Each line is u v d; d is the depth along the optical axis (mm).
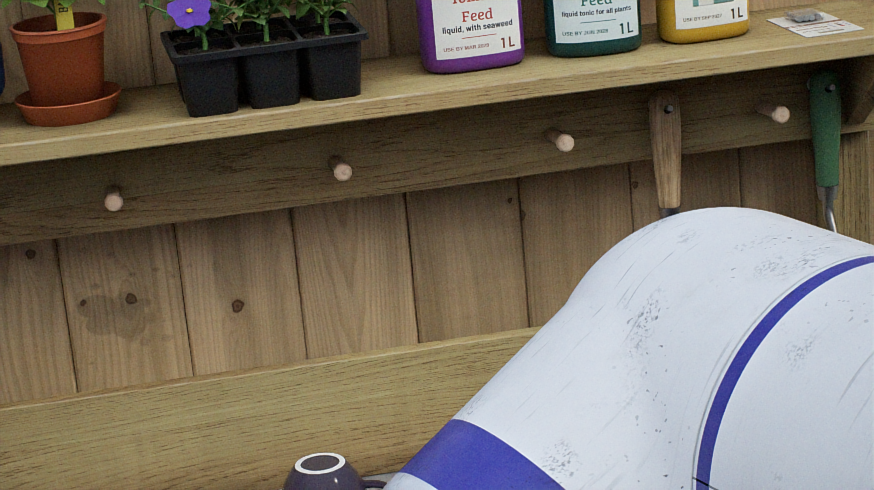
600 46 2125
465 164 2198
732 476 675
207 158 2148
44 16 2094
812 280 695
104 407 2204
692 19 2137
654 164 2203
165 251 2238
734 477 674
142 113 2067
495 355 2266
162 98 2120
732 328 696
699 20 2139
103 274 2234
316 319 2292
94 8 2152
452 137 2187
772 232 739
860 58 2187
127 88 2175
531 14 2235
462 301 2314
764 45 2116
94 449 2216
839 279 690
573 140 2140
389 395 2257
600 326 740
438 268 2298
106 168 2132
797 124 2251
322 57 2037
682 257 739
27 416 2192
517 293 2323
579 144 2214
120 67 2174
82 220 2143
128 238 2227
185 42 2062
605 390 720
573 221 2311
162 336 2265
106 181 2136
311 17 2143
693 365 700
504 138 2197
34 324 2237
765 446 663
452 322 2319
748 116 2239
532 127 2199
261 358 2292
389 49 2221
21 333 2237
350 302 2293
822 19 2200
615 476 706
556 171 2218
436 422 2276
